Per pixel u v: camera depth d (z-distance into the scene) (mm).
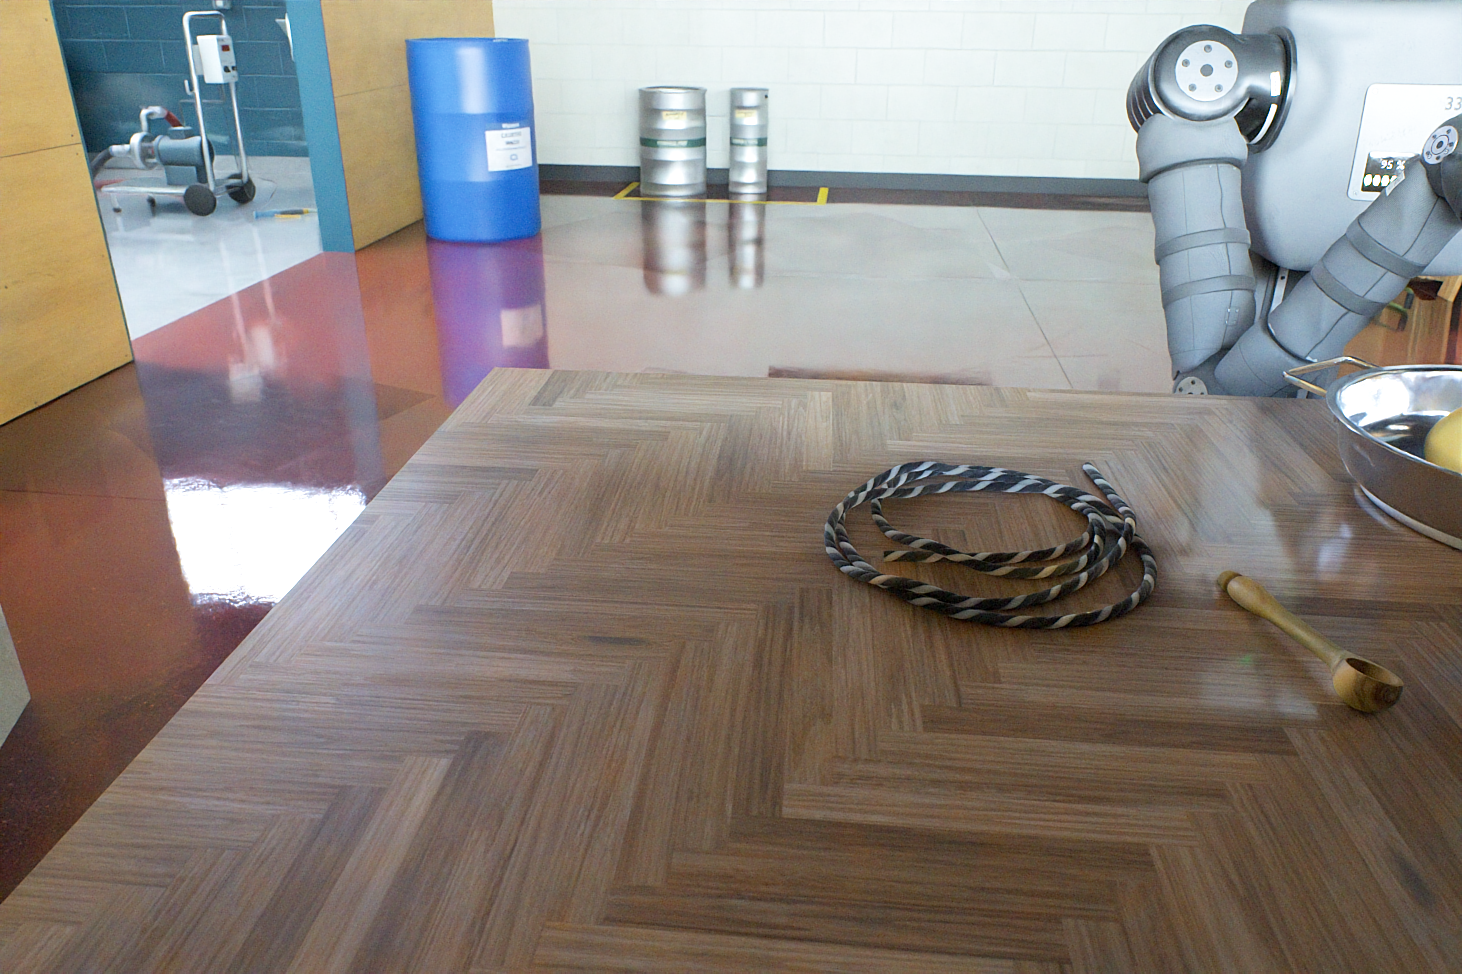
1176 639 594
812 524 721
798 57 6296
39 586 2063
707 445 848
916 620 610
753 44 6297
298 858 438
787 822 459
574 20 6368
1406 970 390
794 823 459
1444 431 735
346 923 407
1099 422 901
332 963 390
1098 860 440
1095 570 652
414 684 550
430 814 462
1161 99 1077
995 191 6469
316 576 652
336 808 465
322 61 4456
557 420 896
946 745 508
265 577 2102
